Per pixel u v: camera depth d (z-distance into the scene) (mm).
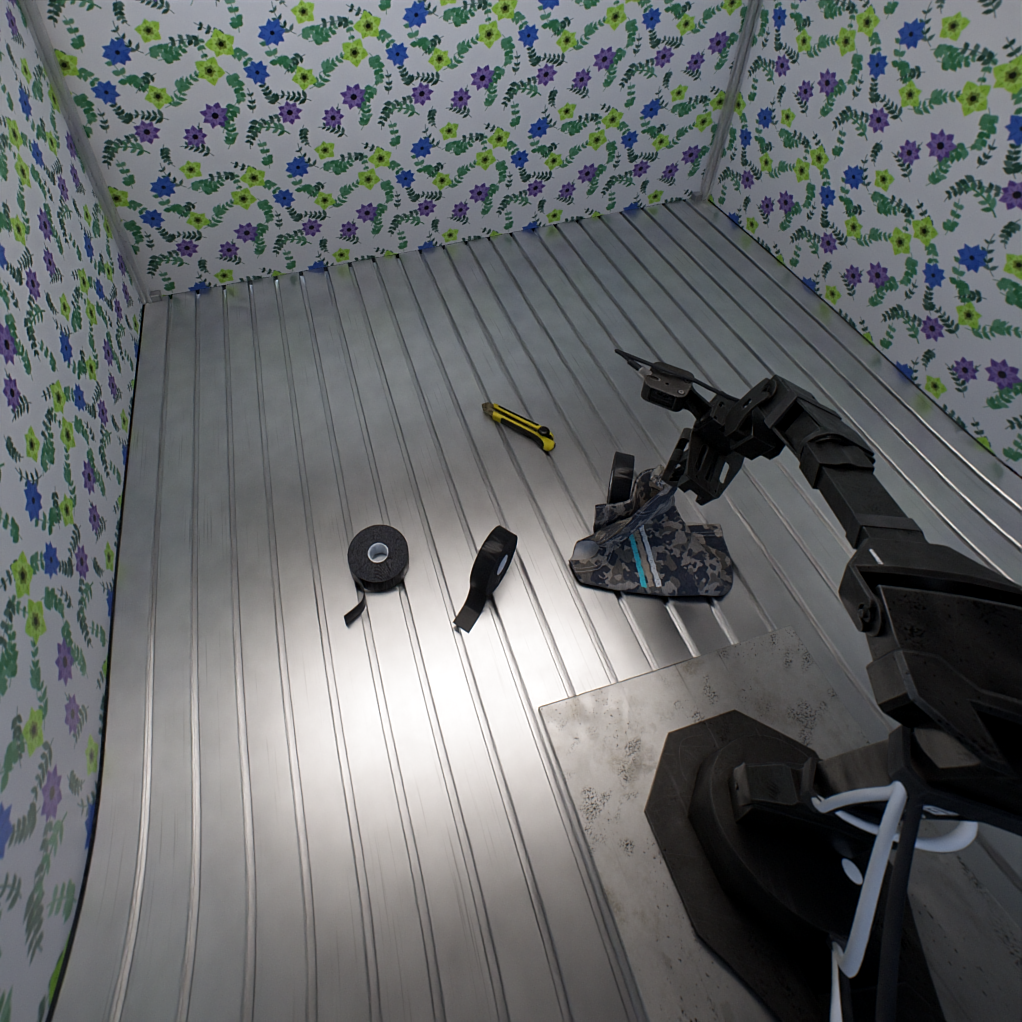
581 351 1218
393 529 930
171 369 1232
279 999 609
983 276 968
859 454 561
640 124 1429
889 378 1133
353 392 1181
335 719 785
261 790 721
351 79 1209
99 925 651
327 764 738
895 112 1058
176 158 1223
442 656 824
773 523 939
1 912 560
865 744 719
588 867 657
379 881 656
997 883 669
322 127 1253
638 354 1206
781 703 751
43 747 635
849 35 1114
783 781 546
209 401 1166
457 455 1051
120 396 1116
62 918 639
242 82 1166
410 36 1188
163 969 628
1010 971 633
